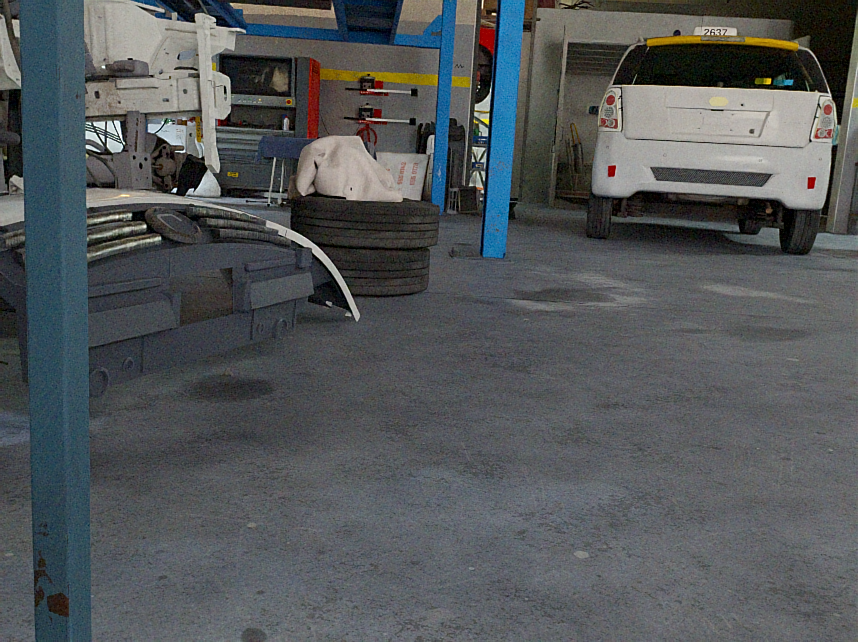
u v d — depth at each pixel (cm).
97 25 316.5
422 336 264.1
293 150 869.7
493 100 485.8
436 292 357.2
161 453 149.0
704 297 391.8
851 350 283.9
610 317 320.7
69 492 52.0
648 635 99.3
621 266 504.9
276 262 213.4
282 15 1057.0
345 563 112.5
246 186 1032.5
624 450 165.9
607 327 299.2
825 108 617.5
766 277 492.8
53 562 52.7
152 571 107.3
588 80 1893.5
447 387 205.1
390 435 166.4
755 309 363.9
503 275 428.0
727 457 165.5
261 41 1064.5
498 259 493.9
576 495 141.2
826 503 144.4
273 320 218.8
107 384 163.3
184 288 328.1
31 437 51.4
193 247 186.4
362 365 222.0
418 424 174.5
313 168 343.4
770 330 313.4
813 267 572.6
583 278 435.6
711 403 205.1
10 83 219.2
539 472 151.0
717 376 234.0
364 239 328.6
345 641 94.3
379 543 119.0
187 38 331.5
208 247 190.7
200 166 327.4
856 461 167.8
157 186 351.1
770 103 617.3
